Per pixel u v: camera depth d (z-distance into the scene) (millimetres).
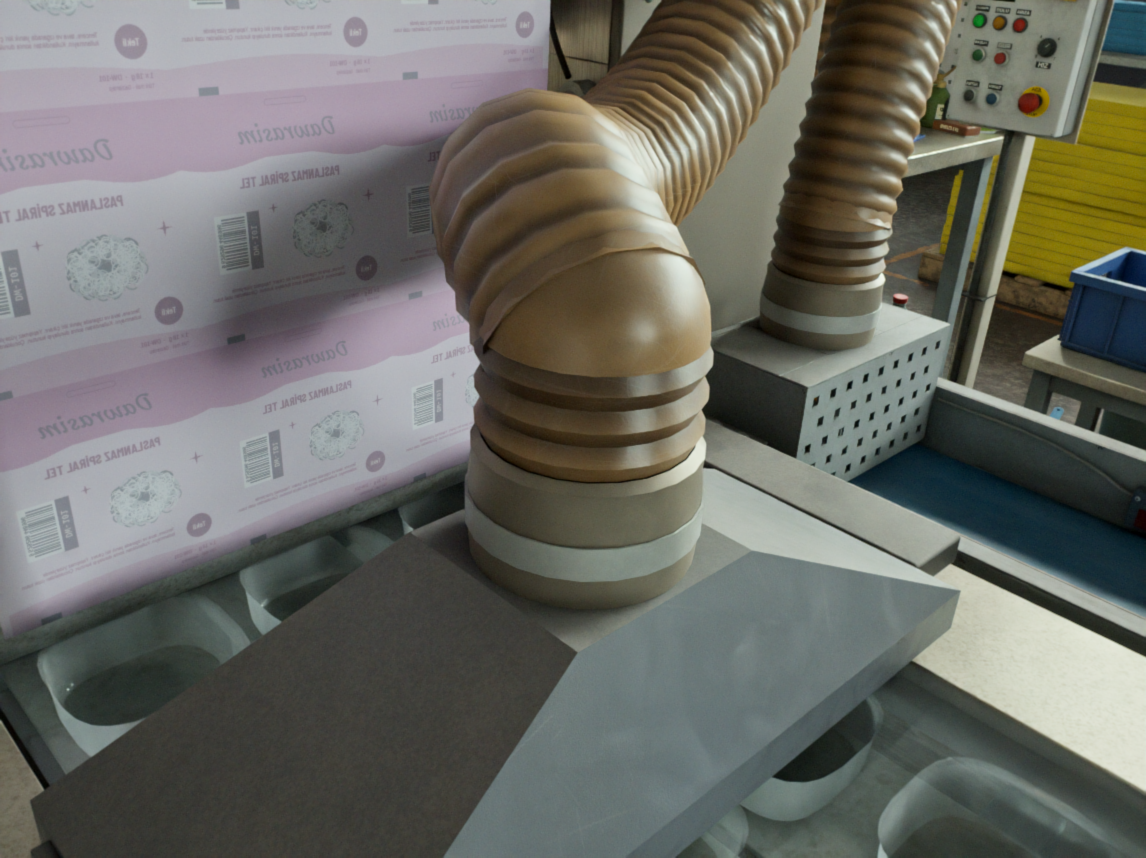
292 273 608
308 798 400
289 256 603
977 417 1005
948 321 2809
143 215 534
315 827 390
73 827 421
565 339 389
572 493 413
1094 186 3732
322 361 647
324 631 457
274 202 584
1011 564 742
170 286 558
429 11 609
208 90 534
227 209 565
